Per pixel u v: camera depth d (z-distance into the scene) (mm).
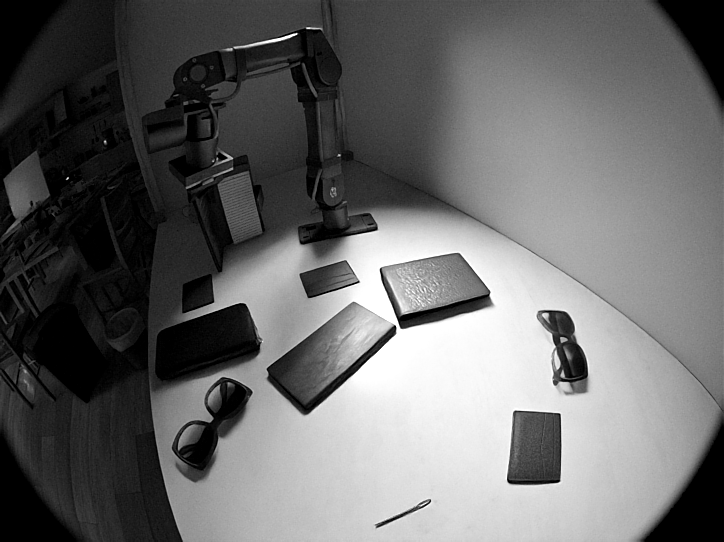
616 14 201
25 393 929
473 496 251
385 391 387
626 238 384
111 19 1383
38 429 761
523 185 568
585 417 294
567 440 276
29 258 946
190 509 237
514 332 441
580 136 402
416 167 873
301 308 531
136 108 699
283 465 303
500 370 389
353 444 326
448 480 274
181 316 527
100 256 1268
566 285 511
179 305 554
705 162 183
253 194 693
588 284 491
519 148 538
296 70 509
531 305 483
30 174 2314
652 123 259
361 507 257
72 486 589
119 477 757
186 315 529
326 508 257
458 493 258
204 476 280
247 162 653
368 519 244
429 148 789
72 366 1002
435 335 458
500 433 311
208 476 281
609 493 188
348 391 391
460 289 507
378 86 860
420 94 723
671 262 302
